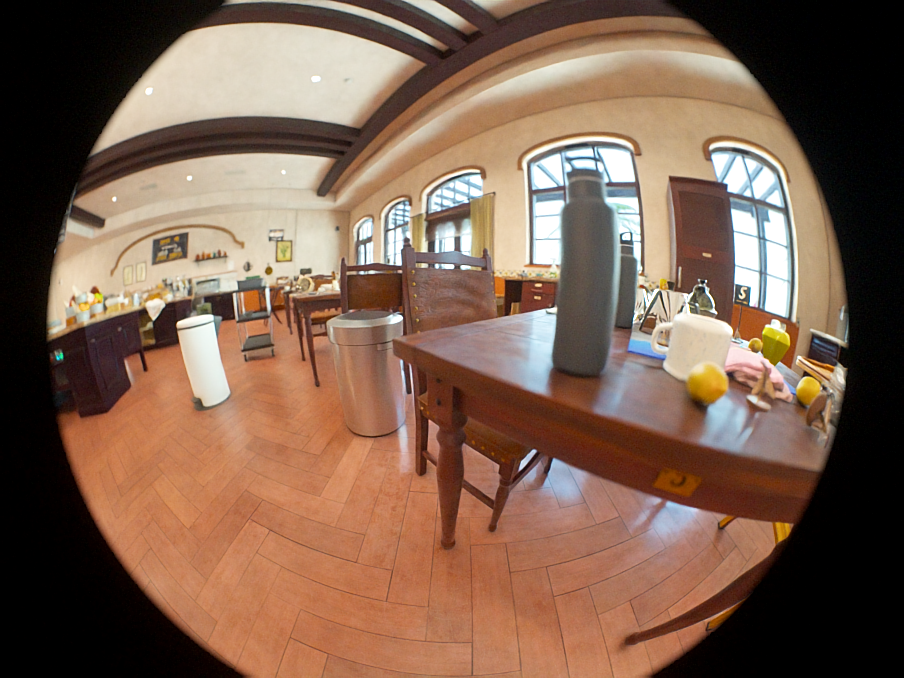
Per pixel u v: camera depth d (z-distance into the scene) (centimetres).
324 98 191.0
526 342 36.2
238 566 24.0
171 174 149.6
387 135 343.2
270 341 237.7
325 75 140.6
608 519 54.5
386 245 589.2
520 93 177.7
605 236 18.0
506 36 87.8
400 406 124.5
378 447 107.2
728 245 80.5
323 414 131.0
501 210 307.6
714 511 7.1
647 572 24.5
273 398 140.0
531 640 16.9
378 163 401.1
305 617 18.4
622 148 162.8
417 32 94.5
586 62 88.1
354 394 107.9
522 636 19.0
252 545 35.6
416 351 33.2
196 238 374.0
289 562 36.3
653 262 174.4
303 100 178.4
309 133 255.0
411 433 121.1
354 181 492.0
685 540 26.6
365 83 180.6
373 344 102.4
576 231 19.4
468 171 338.6
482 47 111.0
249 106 133.6
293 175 431.4
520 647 15.2
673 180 104.1
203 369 102.9
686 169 107.5
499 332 42.8
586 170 17.5
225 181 315.6
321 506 65.2
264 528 45.3
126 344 75.7
